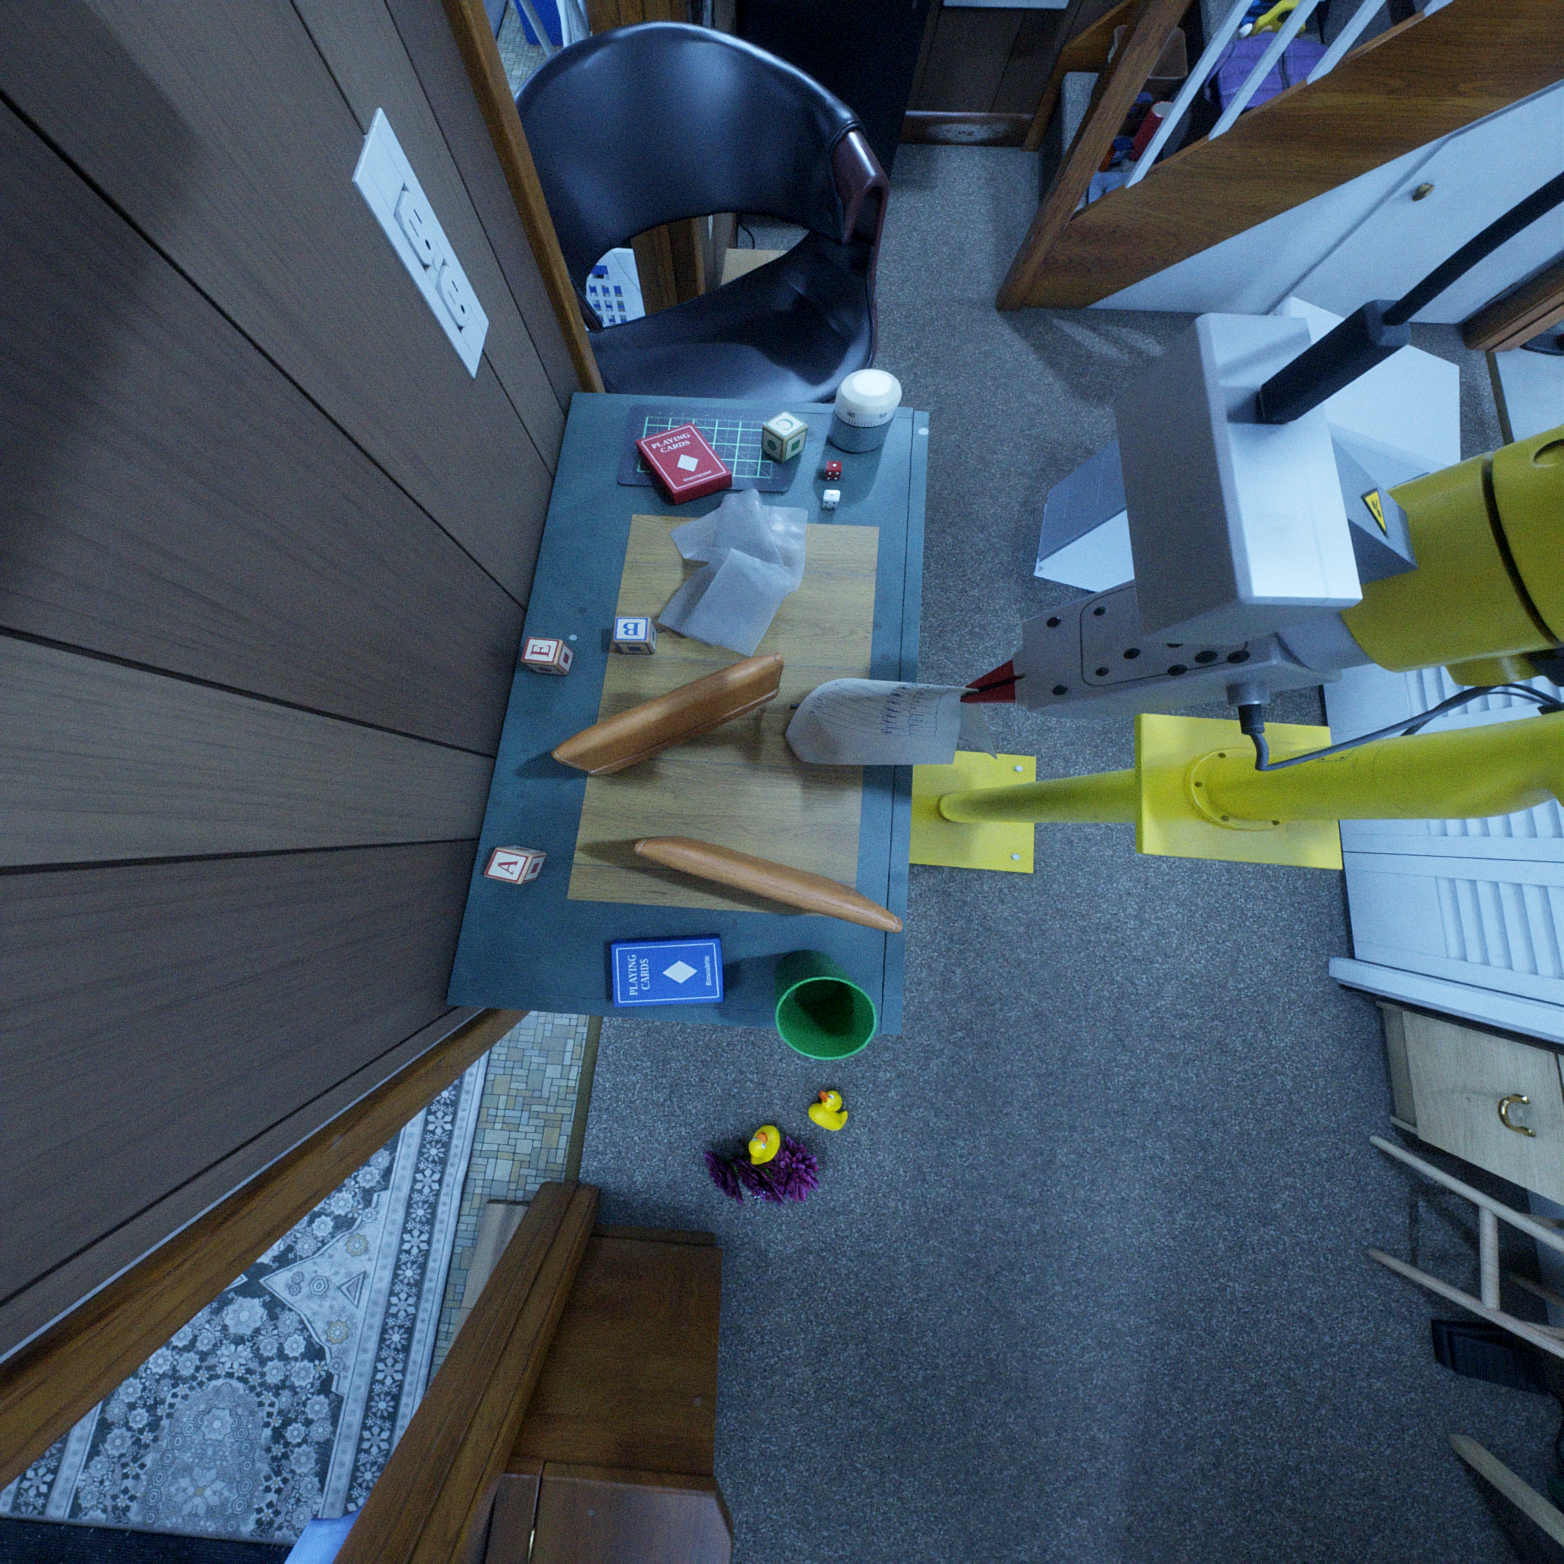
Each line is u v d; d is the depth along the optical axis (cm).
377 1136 33.8
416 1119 115.5
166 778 20.0
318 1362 106.7
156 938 20.3
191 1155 22.6
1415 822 110.8
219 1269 23.5
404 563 31.8
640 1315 90.6
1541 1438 102.4
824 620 47.8
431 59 29.5
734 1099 116.0
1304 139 117.7
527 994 41.7
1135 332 156.4
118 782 18.5
